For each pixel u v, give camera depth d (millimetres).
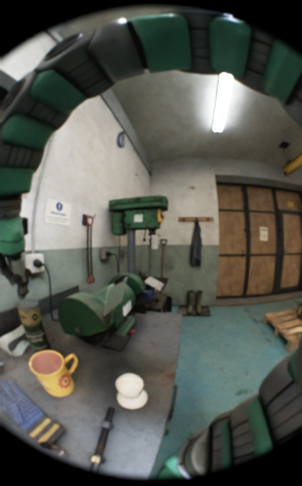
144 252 2343
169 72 686
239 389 576
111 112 1018
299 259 2232
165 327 527
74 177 756
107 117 976
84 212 893
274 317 1386
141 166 2101
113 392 196
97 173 998
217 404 490
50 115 90
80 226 860
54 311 553
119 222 1124
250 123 1217
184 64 60
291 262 2297
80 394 164
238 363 898
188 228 2488
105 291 431
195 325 1784
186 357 1139
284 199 2331
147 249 2527
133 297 518
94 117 800
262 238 2497
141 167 2103
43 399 103
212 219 2373
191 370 940
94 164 942
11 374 116
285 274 2334
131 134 1594
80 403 137
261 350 969
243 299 2486
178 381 816
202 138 1815
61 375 160
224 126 1437
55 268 645
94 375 242
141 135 1823
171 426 351
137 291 575
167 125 1586
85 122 723
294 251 2278
